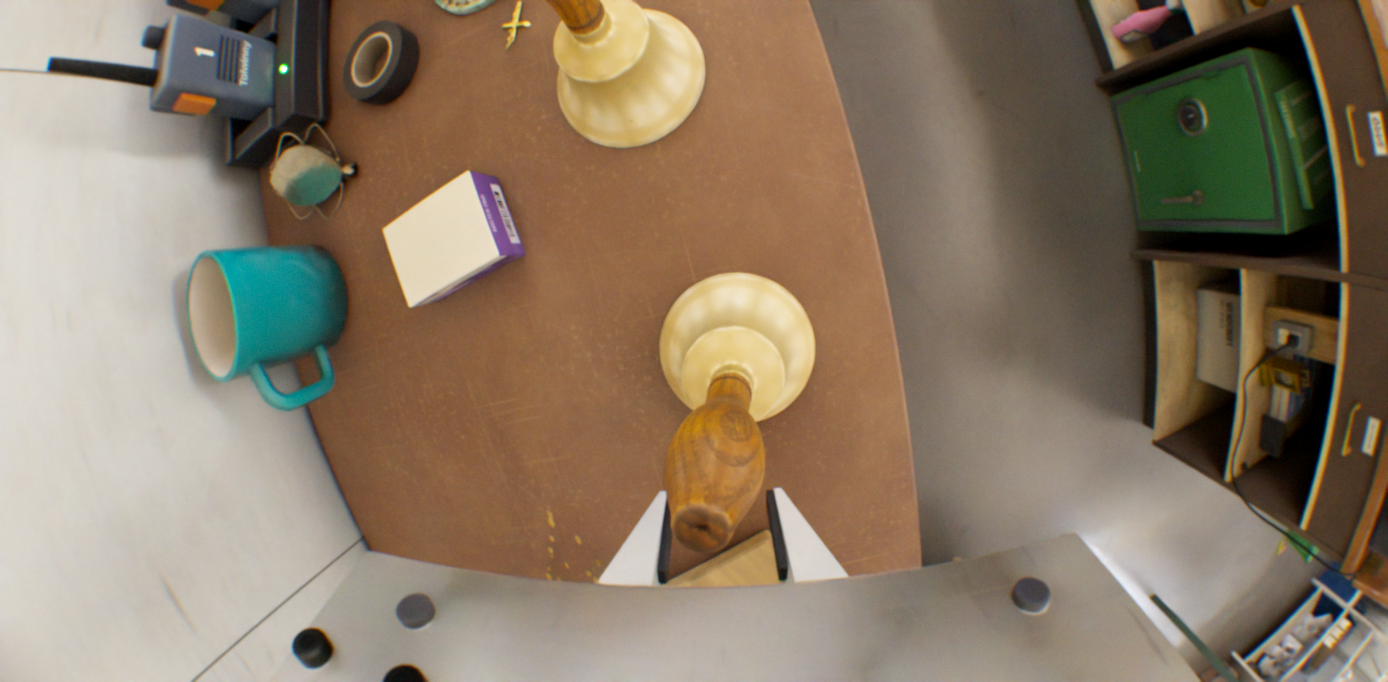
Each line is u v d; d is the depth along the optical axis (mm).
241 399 218
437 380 259
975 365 1128
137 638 74
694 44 209
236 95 162
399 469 275
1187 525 1173
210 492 172
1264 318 612
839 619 52
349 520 293
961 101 1008
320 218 246
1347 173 266
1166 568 1214
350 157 237
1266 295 604
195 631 118
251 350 175
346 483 285
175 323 168
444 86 225
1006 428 1153
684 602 57
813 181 224
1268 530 1153
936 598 54
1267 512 536
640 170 229
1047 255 1060
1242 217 602
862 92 1026
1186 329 942
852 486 252
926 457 1183
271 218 249
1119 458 1145
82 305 92
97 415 96
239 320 162
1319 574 1189
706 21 212
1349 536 265
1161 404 988
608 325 245
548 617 52
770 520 110
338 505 286
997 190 1042
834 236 228
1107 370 1100
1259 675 1144
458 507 276
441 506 278
